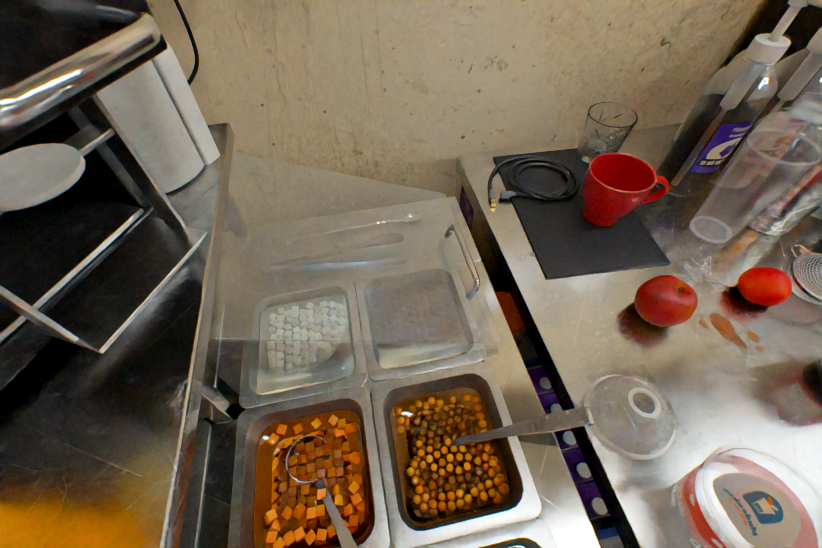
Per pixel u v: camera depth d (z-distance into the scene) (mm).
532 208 703
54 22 159
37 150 239
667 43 834
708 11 799
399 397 510
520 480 430
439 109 843
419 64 760
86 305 287
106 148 320
